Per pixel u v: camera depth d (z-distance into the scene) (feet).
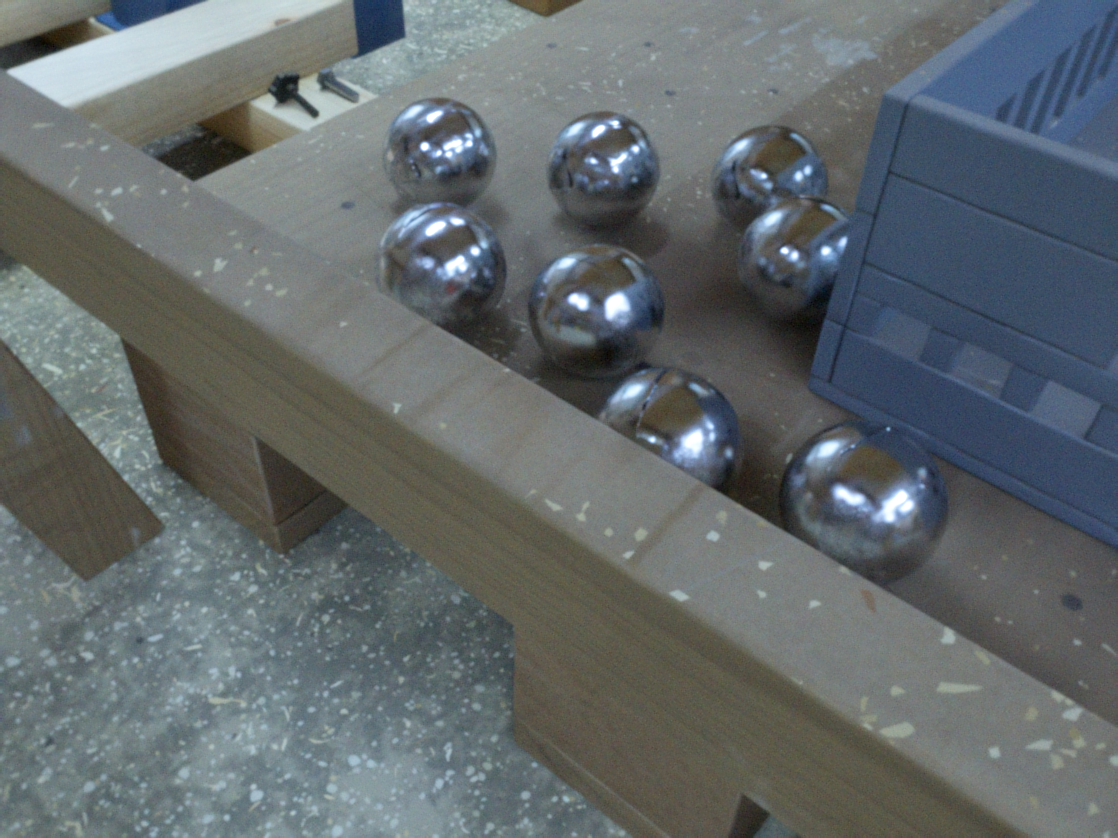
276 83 2.406
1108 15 1.566
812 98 1.864
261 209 1.558
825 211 1.309
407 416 0.589
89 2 2.737
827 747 0.504
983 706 0.457
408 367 0.609
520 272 1.465
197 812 1.382
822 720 0.483
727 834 1.201
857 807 0.538
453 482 0.601
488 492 0.571
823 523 1.006
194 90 2.334
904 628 0.482
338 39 2.582
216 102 2.393
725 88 1.882
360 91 2.516
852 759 0.494
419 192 1.483
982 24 1.157
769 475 1.200
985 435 1.166
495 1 3.279
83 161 0.758
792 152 1.424
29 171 0.761
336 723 1.481
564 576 0.588
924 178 1.053
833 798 0.553
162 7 2.542
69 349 2.037
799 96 1.869
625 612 0.562
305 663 1.549
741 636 0.490
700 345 1.363
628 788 1.303
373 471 0.704
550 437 0.568
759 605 0.497
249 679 1.527
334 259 1.474
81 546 1.595
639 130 1.467
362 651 1.567
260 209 1.558
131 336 0.931
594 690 1.225
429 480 0.630
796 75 1.928
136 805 1.386
